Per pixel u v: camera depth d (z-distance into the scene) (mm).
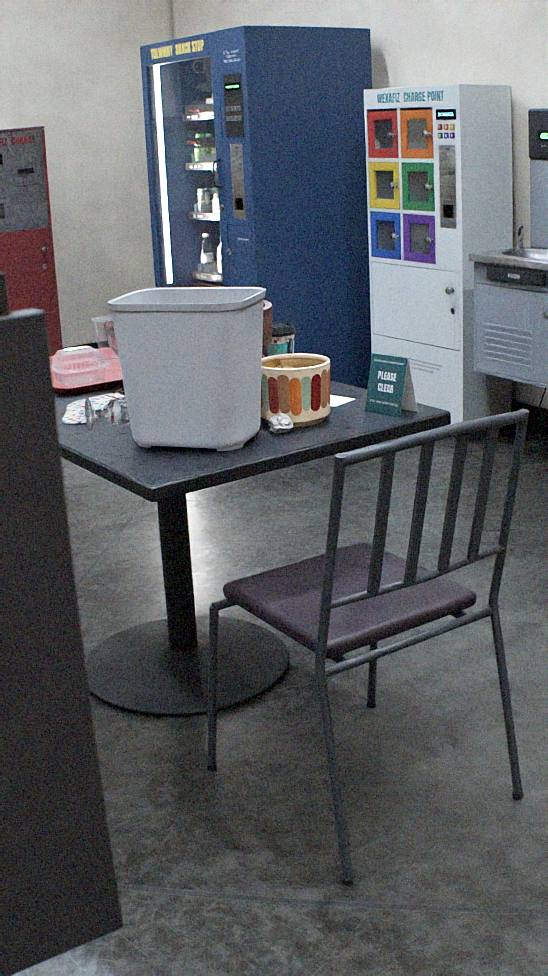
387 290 4911
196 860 2132
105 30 6196
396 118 4578
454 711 2632
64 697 860
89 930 934
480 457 4537
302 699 2728
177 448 2234
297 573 2312
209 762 2434
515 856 2087
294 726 2607
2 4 5784
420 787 2337
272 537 3787
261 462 2141
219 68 4797
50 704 854
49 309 6036
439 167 4450
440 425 2404
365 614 2108
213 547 3724
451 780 2355
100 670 2874
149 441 2224
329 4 5250
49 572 824
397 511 3973
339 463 1777
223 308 2070
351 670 2859
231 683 2774
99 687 2794
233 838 2197
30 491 798
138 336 2147
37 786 865
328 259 5169
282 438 2267
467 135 4329
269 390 2323
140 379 2180
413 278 4751
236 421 2173
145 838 2207
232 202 4969
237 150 4839
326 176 5039
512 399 4932
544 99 4337
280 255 5003
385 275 4897
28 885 883
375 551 1902
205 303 2287
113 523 3992
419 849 2131
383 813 2254
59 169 6279
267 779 2398
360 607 2139
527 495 4070
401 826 2207
